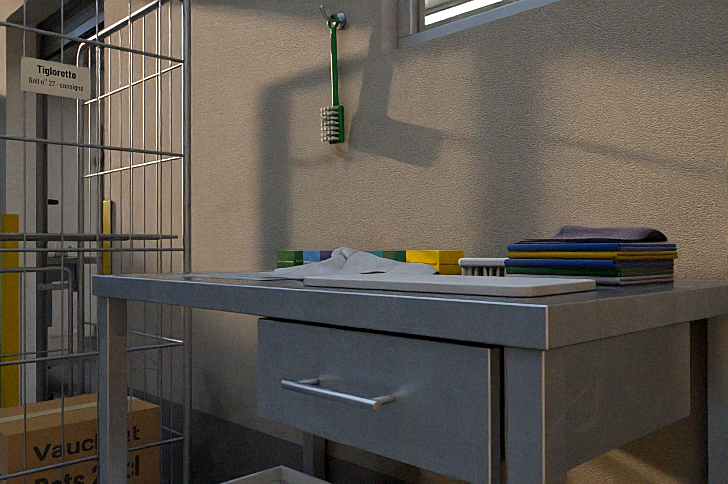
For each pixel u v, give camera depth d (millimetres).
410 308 687
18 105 3613
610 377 765
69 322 2394
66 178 5621
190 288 1016
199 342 2096
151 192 2336
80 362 2390
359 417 757
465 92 1338
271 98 1818
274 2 1809
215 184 2028
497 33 1283
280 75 1789
